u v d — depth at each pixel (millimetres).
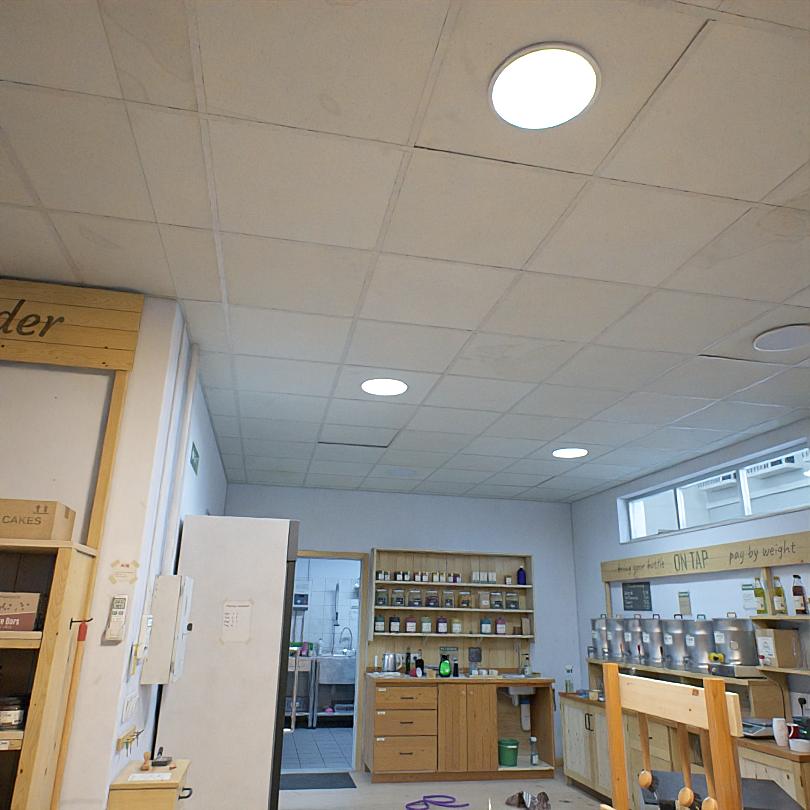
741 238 2350
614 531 6675
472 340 3260
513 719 6806
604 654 5985
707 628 4835
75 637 2331
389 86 1711
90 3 1496
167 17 1527
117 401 2668
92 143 1945
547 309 2920
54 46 1612
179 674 3038
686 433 4782
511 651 7012
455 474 6323
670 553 5599
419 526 7240
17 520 2204
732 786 1428
